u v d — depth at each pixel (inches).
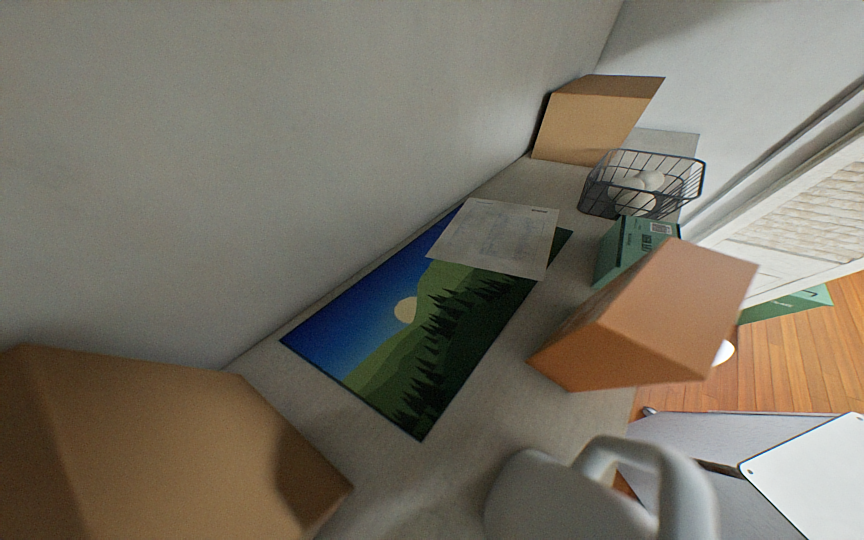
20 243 5.95
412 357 12.71
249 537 5.02
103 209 6.67
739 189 35.80
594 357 7.63
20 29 4.65
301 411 11.11
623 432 10.19
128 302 8.21
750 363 60.83
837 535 20.59
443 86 13.91
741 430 32.11
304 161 10.17
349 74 9.65
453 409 10.98
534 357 10.97
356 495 9.07
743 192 35.85
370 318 14.47
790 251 36.81
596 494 4.99
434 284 16.16
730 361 61.33
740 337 65.71
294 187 10.45
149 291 8.50
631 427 47.29
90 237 6.77
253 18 6.87
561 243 18.70
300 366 12.58
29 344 6.10
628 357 6.50
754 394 55.94
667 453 4.86
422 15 10.64
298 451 9.07
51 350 6.35
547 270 16.80
